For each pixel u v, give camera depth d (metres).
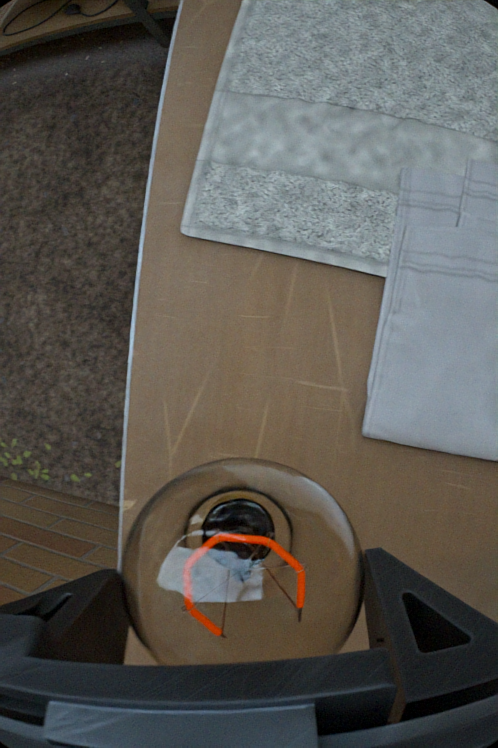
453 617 0.094
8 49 0.970
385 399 0.250
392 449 0.258
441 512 0.254
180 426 0.284
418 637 0.105
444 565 0.256
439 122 0.235
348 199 0.250
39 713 0.066
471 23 0.222
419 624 0.103
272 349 0.269
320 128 0.250
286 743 0.055
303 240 0.257
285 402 0.269
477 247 0.229
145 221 0.281
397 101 0.239
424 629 0.102
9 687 0.061
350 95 0.245
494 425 0.236
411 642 0.090
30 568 0.783
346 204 0.250
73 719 0.059
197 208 0.268
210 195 0.266
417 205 0.240
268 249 0.261
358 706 0.062
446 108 0.234
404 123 0.240
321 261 0.256
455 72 0.230
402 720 0.081
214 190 0.265
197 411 0.281
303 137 0.252
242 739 0.056
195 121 0.269
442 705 0.080
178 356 0.281
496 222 0.228
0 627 0.072
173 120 0.272
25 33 0.931
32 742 0.051
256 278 0.268
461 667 0.082
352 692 0.059
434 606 0.098
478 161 0.230
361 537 0.265
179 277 0.278
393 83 0.239
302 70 0.249
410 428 0.245
